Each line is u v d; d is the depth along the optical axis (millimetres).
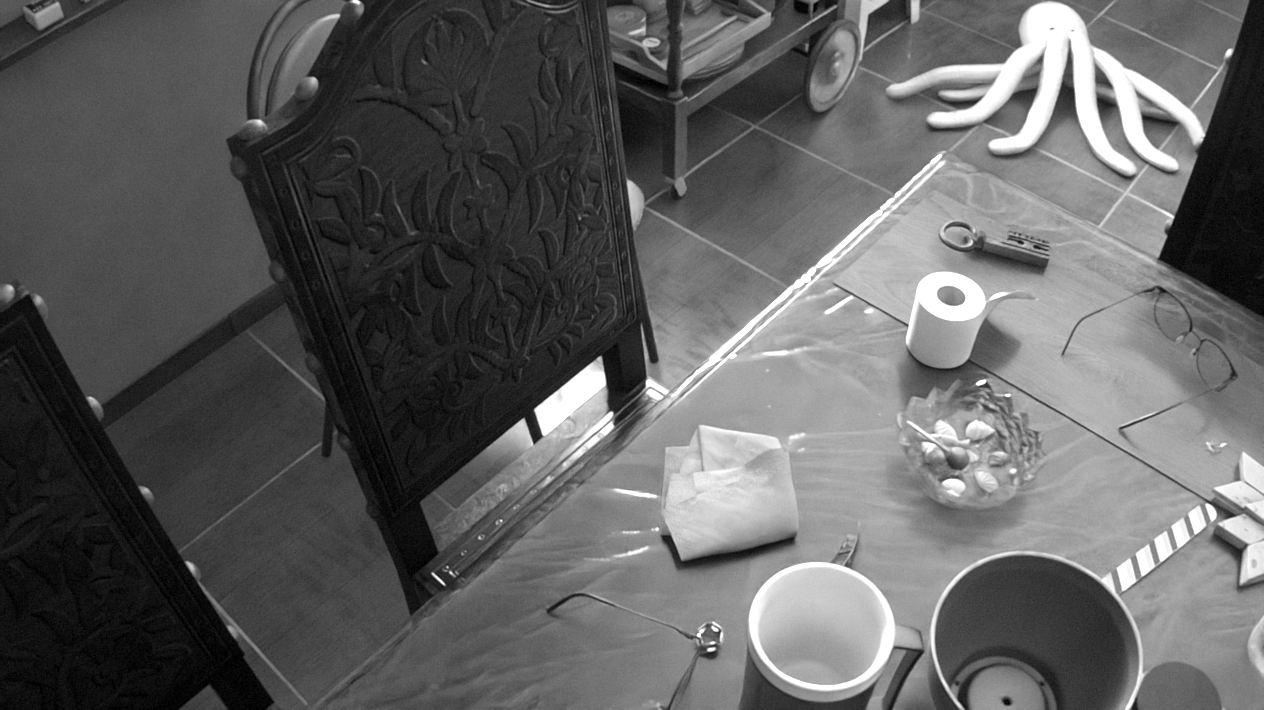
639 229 2392
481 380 1202
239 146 857
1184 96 2792
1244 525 893
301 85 889
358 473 1151
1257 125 1147
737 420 1011
